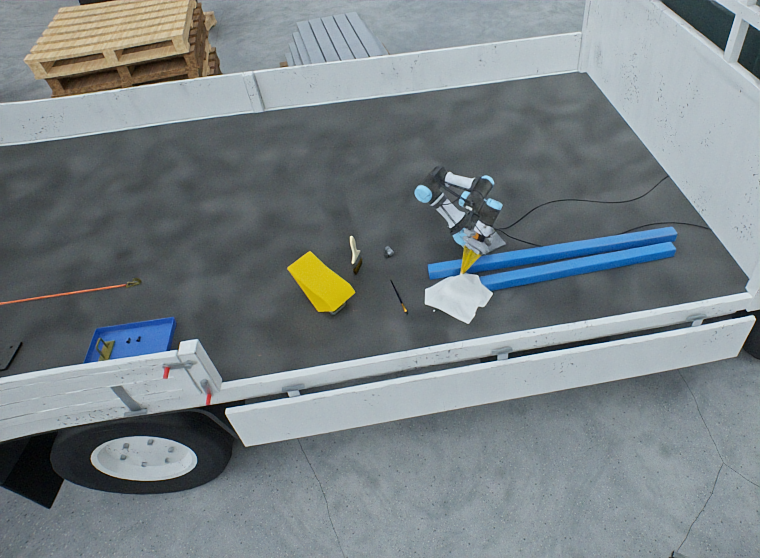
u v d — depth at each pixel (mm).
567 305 2101
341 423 2050
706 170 2348
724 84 2132
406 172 2801
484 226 2036
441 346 1989
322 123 3200
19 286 2327
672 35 2450
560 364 2035
